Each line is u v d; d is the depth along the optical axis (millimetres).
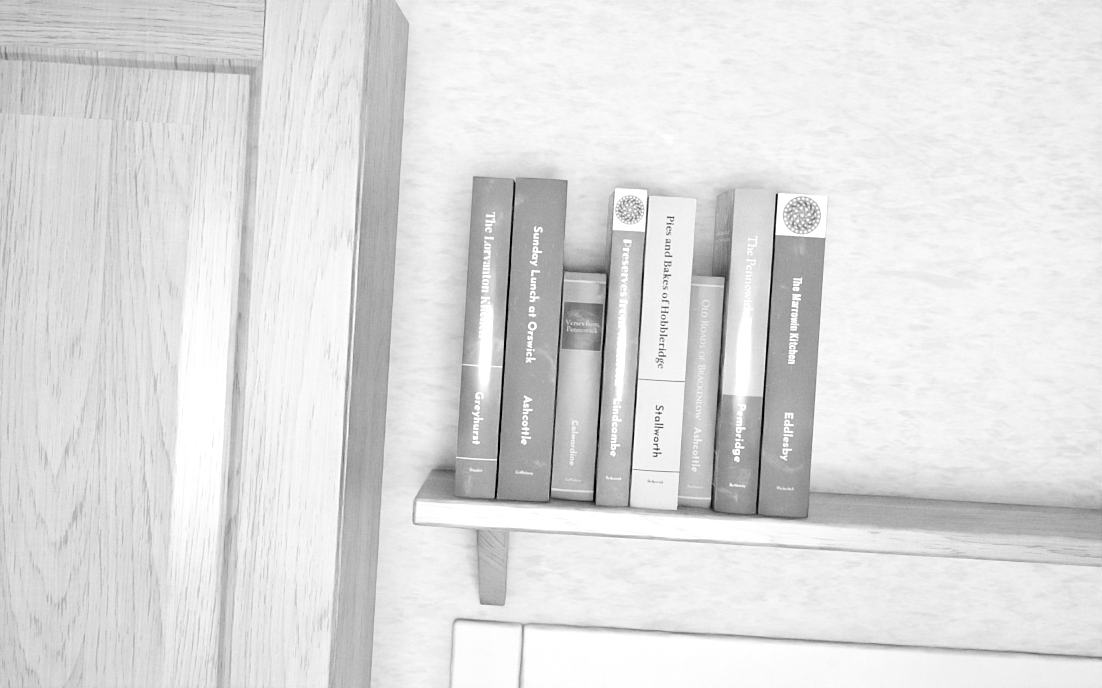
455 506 1413
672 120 1607
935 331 1612
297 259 1289
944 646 1619
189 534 1298
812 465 1615
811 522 1415
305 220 1288
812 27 1605
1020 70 1606
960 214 1609
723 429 1429
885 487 1615
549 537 1616
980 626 1618
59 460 1293
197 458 1297
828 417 1614
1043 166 1608
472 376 1426
